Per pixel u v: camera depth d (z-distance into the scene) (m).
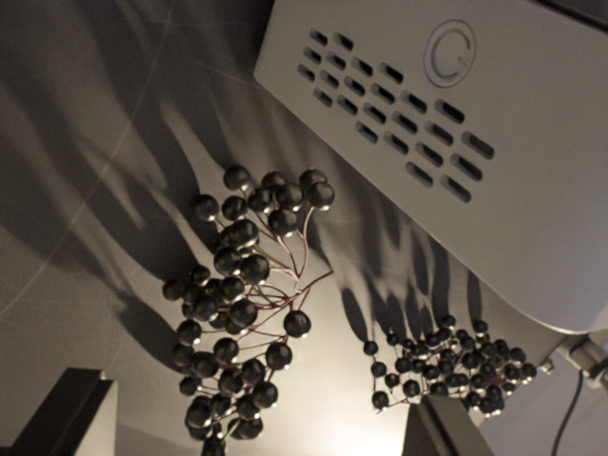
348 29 0.108
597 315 0.081
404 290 0.231
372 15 0.103
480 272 0.086
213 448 0.162
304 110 0.119
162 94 0.133
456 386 0.227
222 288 0.149
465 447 0.081
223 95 0.141
